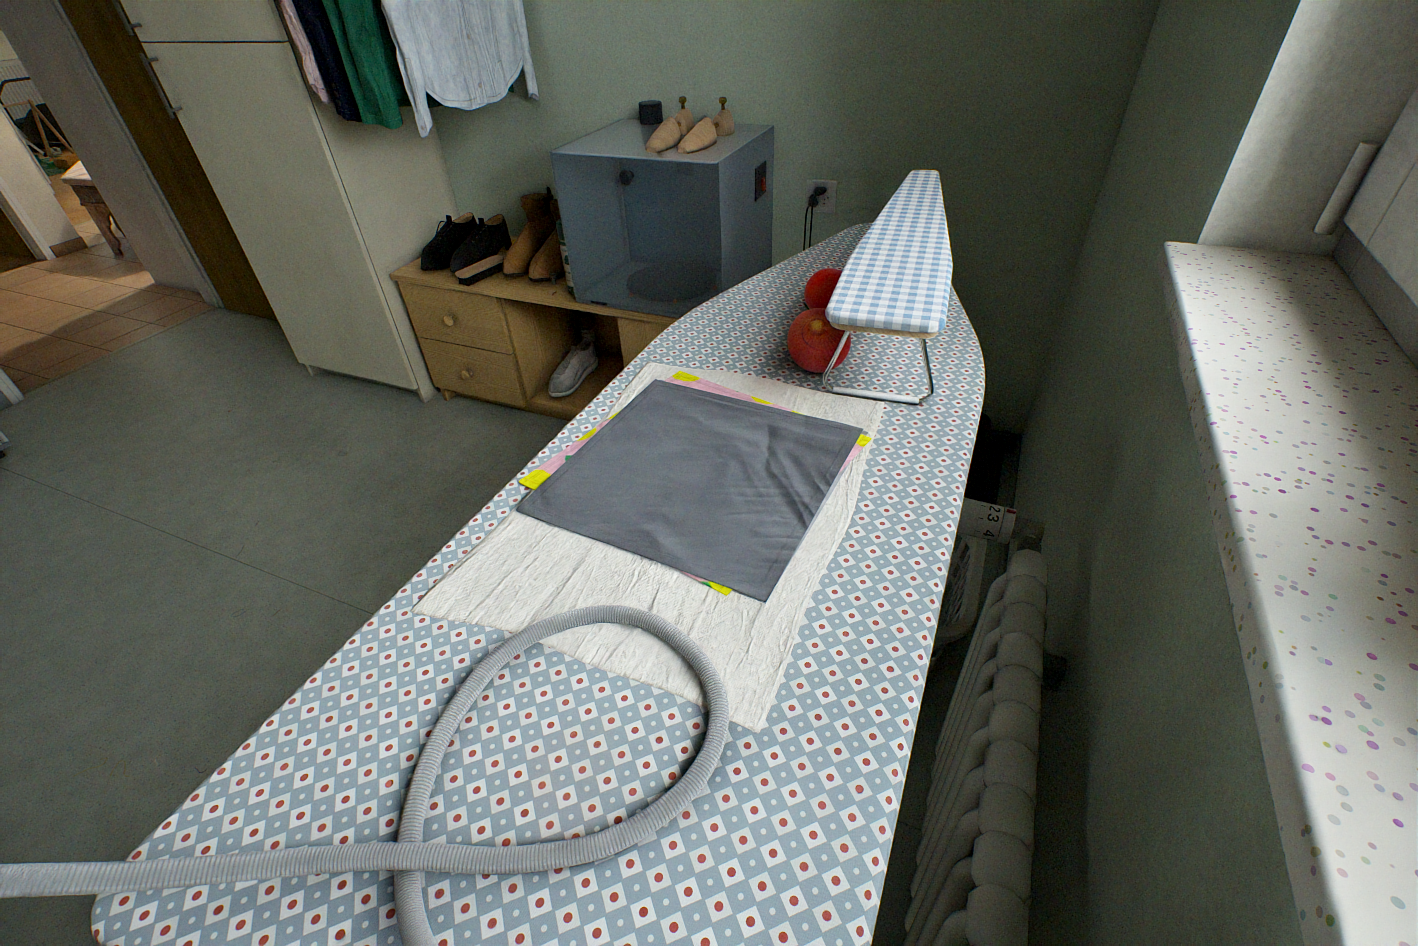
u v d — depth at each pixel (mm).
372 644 480
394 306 2217
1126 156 1288
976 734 690
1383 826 241
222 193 2166
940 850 756
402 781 399
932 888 727
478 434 2269
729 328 845
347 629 1633
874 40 1572
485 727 425
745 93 1759
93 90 2647
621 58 1834
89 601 1744
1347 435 420
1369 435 419
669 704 432
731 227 1628
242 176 2079
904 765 395
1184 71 941
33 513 2042
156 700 1498
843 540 541
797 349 711
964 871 587
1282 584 330
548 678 451
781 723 418
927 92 1592
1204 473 426
